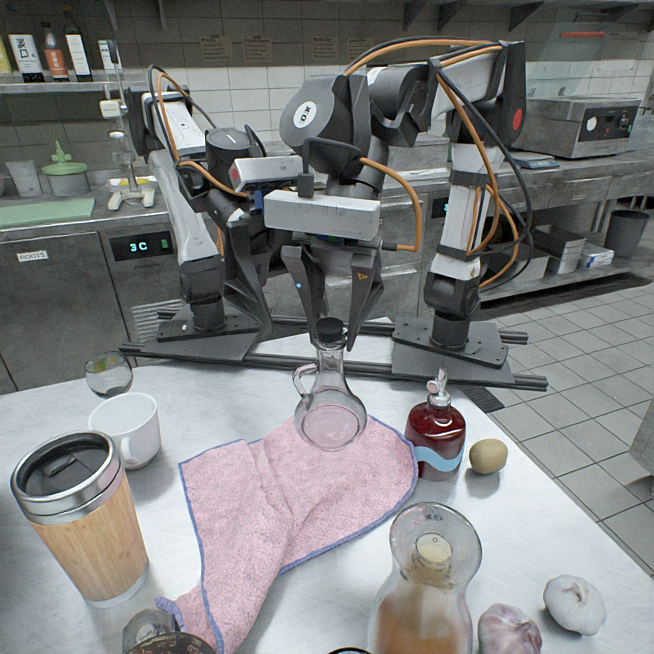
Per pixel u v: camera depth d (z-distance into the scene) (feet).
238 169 1.420
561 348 8.028
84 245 5.511
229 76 7.186
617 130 8.167
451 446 1.756
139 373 2.585
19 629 1.392
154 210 5.751
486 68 1.720
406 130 1.366
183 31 6.698
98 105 6.766
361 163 1.296
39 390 2.464
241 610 1.334
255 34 7.036
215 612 1.331
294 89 7.613
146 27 6.523
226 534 1.612
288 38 7.221
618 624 1.369
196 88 7.106
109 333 6.154
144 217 5.599
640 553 4.621
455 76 1.581
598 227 11.578
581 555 1.565
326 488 1.713
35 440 2.122
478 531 1.655
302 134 1.197
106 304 5.950
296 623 1.391
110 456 1.259
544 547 1.594
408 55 8.001
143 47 6.622
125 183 6.801
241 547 1.490
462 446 1.802
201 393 2.410
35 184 6.894
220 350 2.623
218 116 7.404
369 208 1.063
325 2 7.162
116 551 1.339
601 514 5.033
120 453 1.826
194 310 2.694
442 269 2.282
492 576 1.507
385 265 7.216
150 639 0.992
